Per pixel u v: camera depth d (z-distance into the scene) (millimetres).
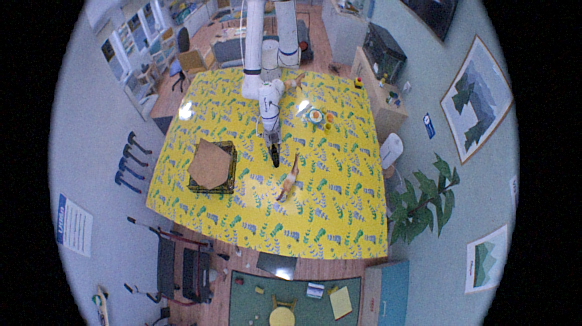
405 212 896
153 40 2363
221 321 1171
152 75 2575
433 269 654
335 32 2306
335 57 2631
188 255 1107
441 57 607
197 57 1746
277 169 979
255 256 1485
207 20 4087
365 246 779
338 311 1208
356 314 1173
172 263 891
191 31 3471
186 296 913
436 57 671
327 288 1329
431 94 838
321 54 2824
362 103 1206
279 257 1209
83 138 311
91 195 401
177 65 2180
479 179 326
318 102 1195
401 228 1020
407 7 855
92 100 359
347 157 1006
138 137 993
